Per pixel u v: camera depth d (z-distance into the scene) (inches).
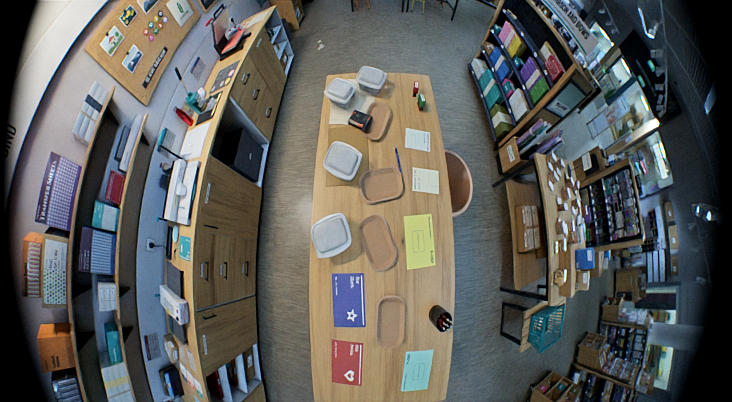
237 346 37.25
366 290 25.95
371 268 26.81
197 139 36.79
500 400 36.37
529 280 44.15
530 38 35.25
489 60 60.05
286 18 90.35
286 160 72.06
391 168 30.31
